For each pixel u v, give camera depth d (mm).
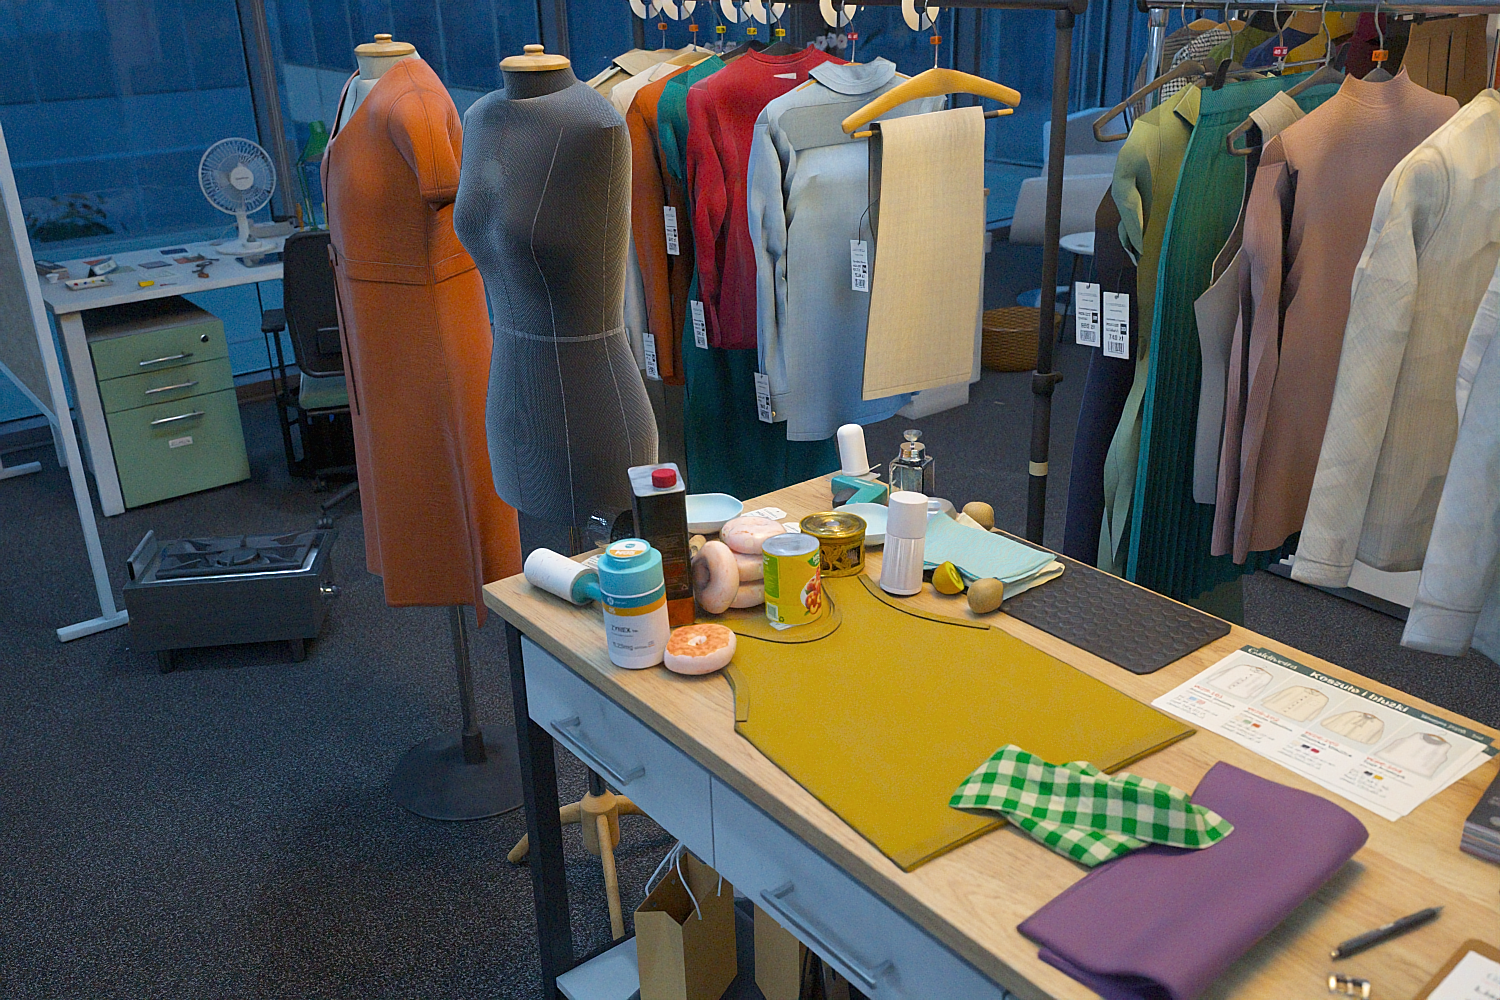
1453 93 3368
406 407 2597
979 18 7657
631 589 1656
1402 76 1859
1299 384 1885
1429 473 1775
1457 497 1581
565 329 2176
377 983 2480
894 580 1857
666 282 2866
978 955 1231
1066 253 7869
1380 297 1631
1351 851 1274
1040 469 2402
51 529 4495
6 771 3167
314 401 4240
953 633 1757
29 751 3243
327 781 3085
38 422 5296
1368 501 1780
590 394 2199
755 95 2661
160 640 3531
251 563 3598
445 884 2733
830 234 2599
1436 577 1619
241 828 2930
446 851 2833
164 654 3550
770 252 2537
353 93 2522
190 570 3523
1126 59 8524
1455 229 1644
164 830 2933
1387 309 1637
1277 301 1791
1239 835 1320
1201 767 1471
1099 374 2124
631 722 1719
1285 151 1733
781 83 2690
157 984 2498
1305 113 2006
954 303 2536
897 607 1821
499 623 3777
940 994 1332
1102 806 1350
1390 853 1328
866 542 1995
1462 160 1619
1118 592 1852
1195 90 1951
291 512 4571
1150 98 2109
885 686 1638
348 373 2720
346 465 4644
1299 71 3404
